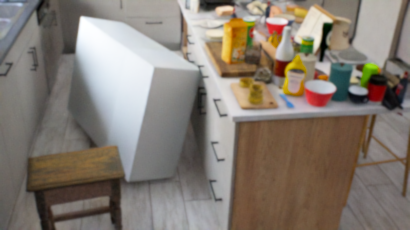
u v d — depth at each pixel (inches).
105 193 82.69
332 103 78.21
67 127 137.20
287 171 81.64
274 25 109.68
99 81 120.69
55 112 145.51
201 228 99.67
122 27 131.19
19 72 110.21
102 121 119.36
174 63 105.77
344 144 80.78
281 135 77.48
